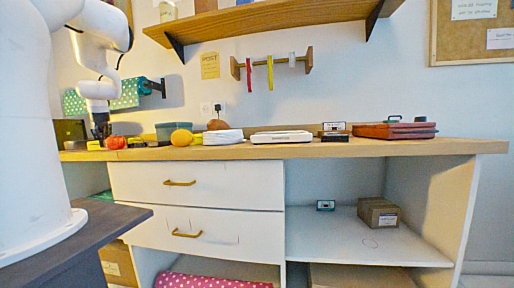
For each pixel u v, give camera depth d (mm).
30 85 158
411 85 757
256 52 872
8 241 141
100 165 1033
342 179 863
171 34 808
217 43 902
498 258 787
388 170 786
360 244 574
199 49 926
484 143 353
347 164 847
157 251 827
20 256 139
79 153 597
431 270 528
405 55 742
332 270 628
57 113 1175
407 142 405
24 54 151
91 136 1178
